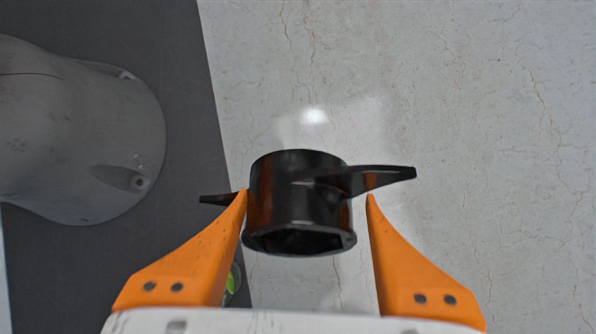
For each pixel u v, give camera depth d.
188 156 0.540
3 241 0.539
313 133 0.534
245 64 0.552
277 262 0.514
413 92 0.534
